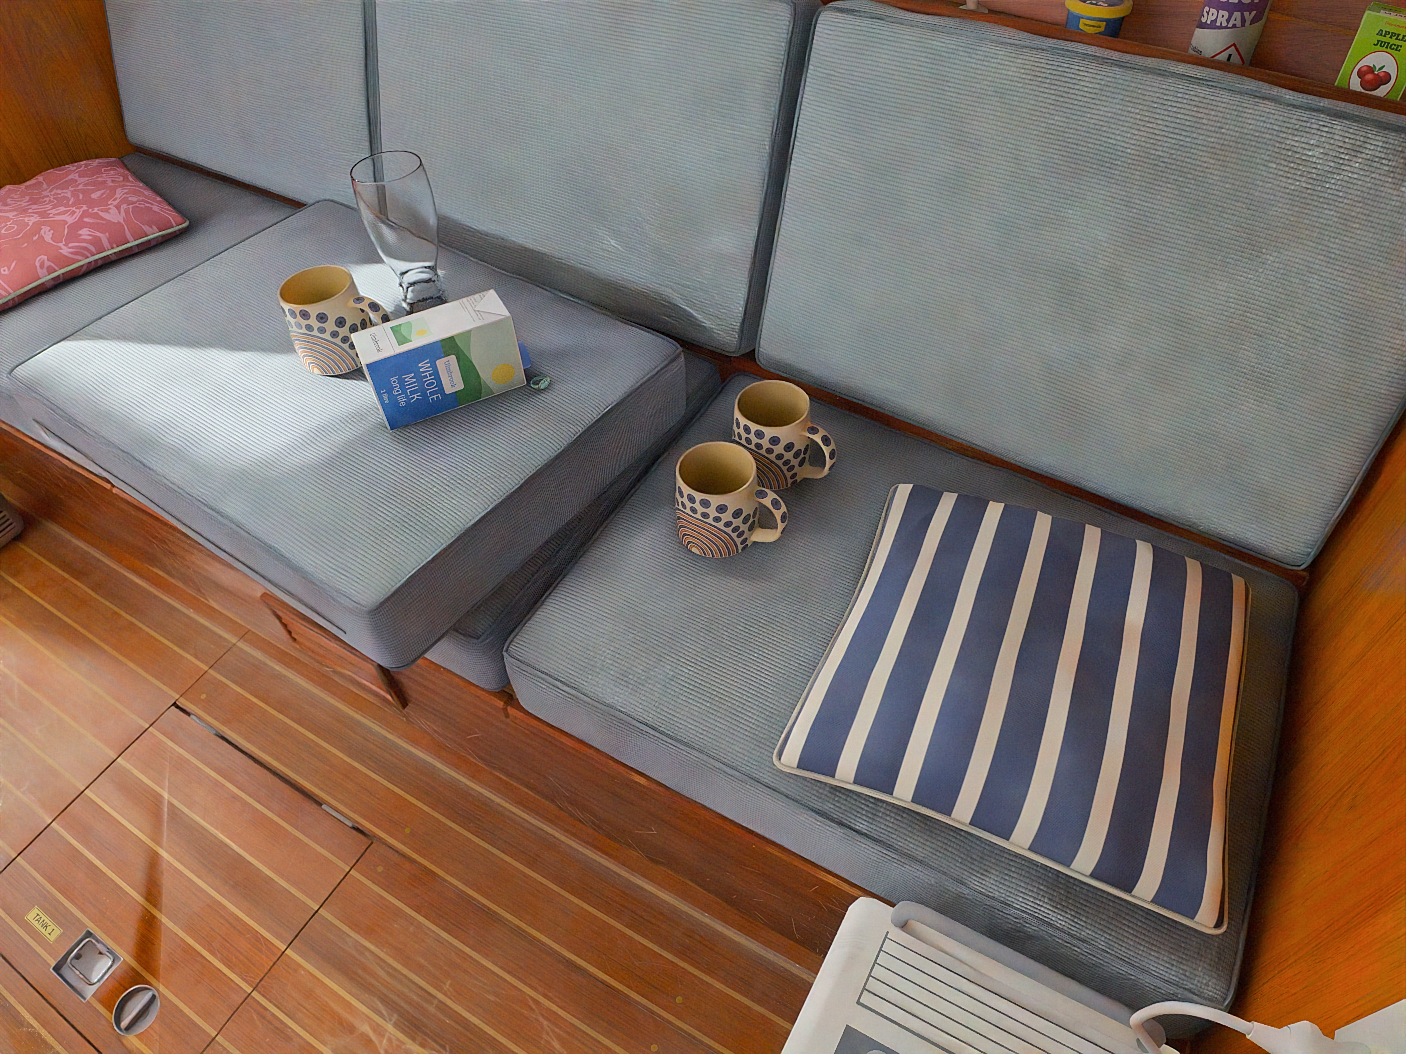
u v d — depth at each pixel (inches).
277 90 56.21
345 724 52.64
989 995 25.67
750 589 36.88
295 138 57.28
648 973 42.76
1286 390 32.97
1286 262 31.26
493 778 50.03
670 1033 40.90
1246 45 33.68
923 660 30.51
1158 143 31.89
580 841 47.40
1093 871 26.83
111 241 55.38
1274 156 30.17
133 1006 42.50
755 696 33.21
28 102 61.87
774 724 32.44
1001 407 39.51
